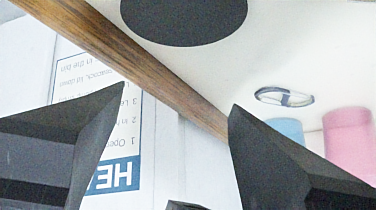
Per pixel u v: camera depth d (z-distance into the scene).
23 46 0.589
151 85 0.359
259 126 0.164
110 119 0.162
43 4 0.252
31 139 0.108
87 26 0.287
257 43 0.345
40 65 0.556
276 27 0.322
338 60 0.374
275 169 0.144
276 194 0.141
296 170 0.130
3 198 0.110
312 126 0.545
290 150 0.142
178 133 0.435
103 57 0.309
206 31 0.305
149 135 0.450
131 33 0.328
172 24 0.296
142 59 0.347
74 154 0.112
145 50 0.355
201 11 0.282
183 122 0.450
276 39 0.339
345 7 0.298
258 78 0.407
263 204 0.149
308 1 0.291
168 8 0.278
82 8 0.285
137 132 0.459
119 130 0.473
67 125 0.116
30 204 0.112
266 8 0.299
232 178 0.553
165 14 0.285
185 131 0.450
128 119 0.472
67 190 0.118
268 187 0.147
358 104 0.474
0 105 0.567
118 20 0.311
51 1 0.258
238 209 0.551
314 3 0.294
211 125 0.462
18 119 0.112
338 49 0.355
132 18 0.289
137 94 0.479
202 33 0.308
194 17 0.289
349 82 0.418
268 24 0.318
